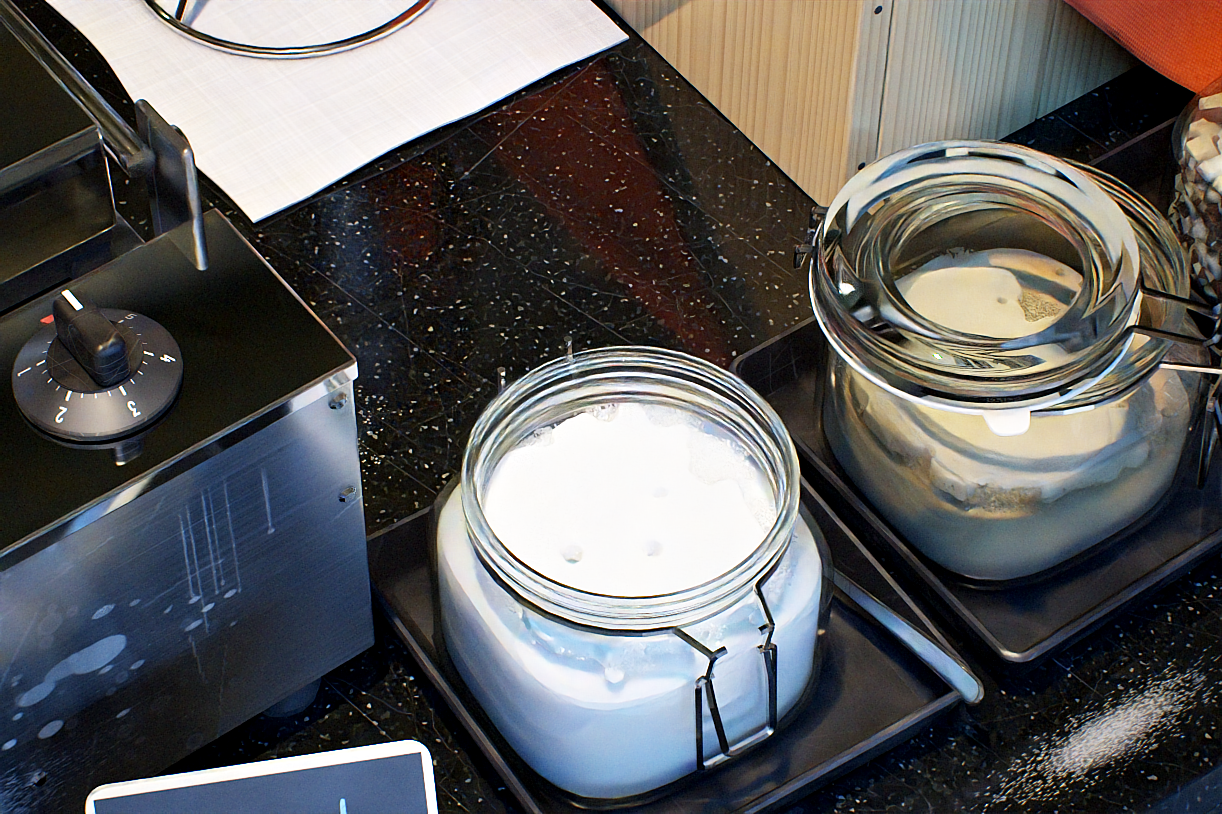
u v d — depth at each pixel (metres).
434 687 0.873
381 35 1.047
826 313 0.827
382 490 0.920
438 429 0.936
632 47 1.050
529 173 1.009
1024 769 0.857
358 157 1.008
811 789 0.842
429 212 0.997
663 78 1.040
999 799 0.850
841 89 0.952
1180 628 0.890
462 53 1.043
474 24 1.054
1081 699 0.873
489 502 0.829
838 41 0.940
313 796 0.773
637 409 0.851
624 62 1.045
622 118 1.027
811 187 0.998
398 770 0.775
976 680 0.842
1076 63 1.019
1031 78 1.008
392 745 0.774
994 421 0.812
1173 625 0.891
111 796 0.765
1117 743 0.863
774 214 0.998
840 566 0.889
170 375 0.751
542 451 0.841
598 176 1.009
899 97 0.966
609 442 0.843
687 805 0.843
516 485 0.832
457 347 0.959
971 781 0.854
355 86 1.034
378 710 0.868
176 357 0.755
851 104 0.952
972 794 0.851
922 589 0.887
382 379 0.949
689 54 1.028
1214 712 0.871
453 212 0.997
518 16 1.056
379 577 0.888
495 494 0.830
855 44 0.933
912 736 0.859
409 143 1.018
